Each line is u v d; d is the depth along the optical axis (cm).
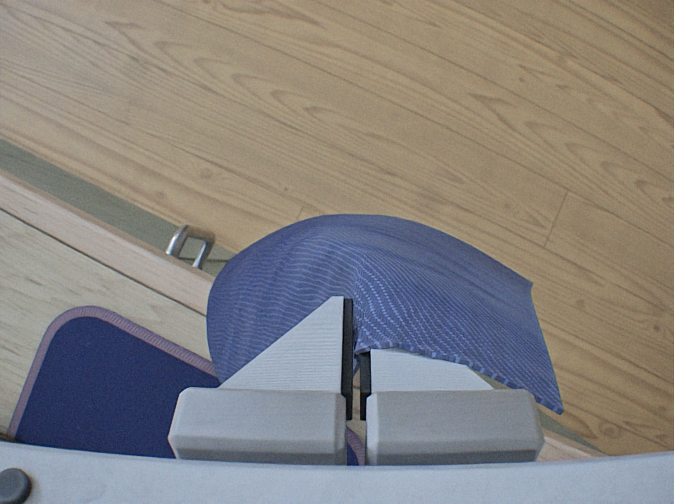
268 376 9.7
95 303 26.2
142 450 25.7
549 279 117.1
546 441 26.4
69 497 6.9
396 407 8.7
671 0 119.6
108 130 116.4
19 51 116.5
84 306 25.8
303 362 10.0
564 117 118.2
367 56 117.8
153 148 116.5
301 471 7.3
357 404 26.3
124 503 6.9
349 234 15.1
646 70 118.9
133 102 116.7
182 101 116.8
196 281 26.3
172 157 116.5
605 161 118.1
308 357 10.1
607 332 117.1
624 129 118.4
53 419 25.6
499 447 8.2
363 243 13.9
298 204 116.7
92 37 116.9
